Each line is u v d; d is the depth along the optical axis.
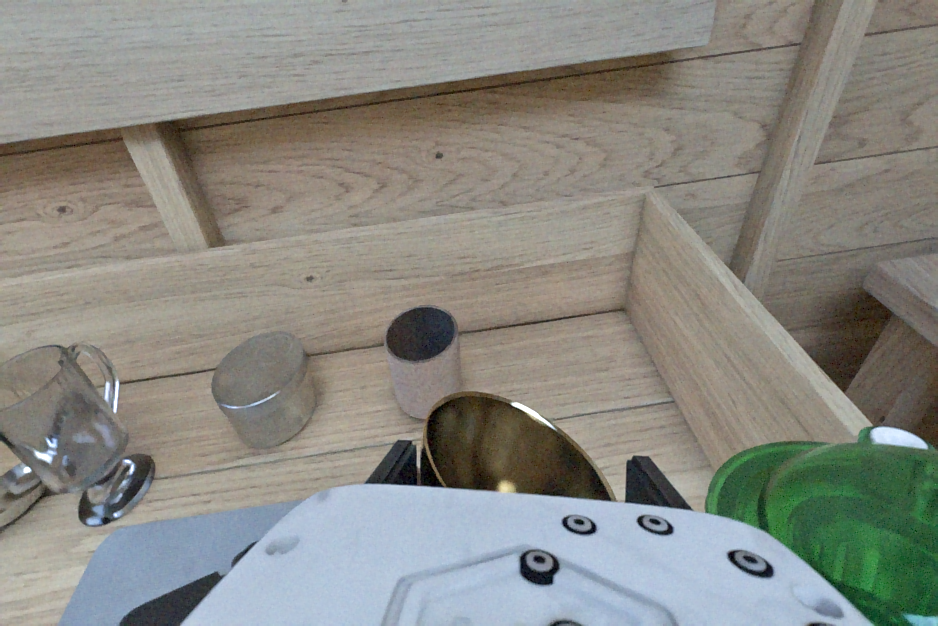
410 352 0.489
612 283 0.532
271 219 0.499
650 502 0.120
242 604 0.057
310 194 0.487
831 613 0.059
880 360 0.577
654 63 0.446
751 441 0.334
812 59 0.436
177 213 0.450
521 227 0.479
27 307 0.478
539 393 0.473
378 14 0.355
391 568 0.062
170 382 0.541
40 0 0.331
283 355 0.462
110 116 0.378
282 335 0.485
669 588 0.059
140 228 0.491
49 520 0.420
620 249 0.506
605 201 0.471
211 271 0.474
